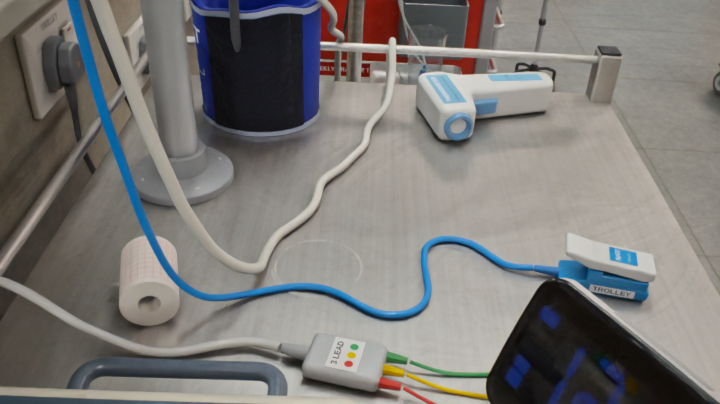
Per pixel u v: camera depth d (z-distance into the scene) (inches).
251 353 17.73
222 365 15.24
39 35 25.76
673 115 104.12
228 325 18.51
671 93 110.57
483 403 16.67
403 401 16.64
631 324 14.06
